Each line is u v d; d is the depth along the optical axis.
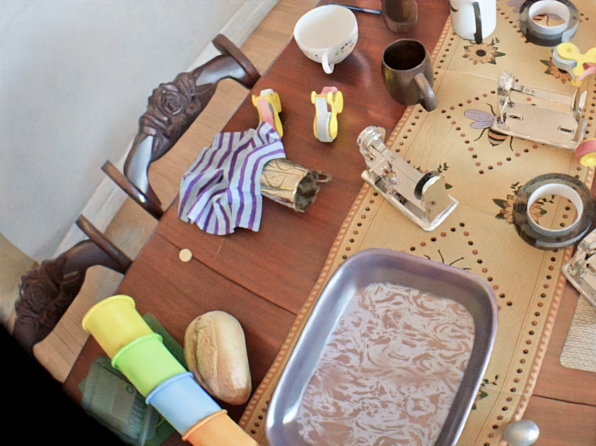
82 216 0.599
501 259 0.636
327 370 0.503
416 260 0.595
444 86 0.893
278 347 0.534
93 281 1.201
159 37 1.663
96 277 1.216
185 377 0.415
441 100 0.870
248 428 0.422
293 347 0.496
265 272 0.629
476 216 0.694
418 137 0.813
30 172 1.088
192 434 0.342
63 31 1.229
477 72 0.913
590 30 0.971
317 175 0.728
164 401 0.363
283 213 0.710
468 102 0.862
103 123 1.418
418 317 0.566
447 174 0.755
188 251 0.644
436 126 0.828
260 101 0.800
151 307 0.559
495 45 0.962
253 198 0.725
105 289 1.186
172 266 0.622
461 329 0.549
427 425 0.439
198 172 0.766
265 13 2.253
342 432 0.428
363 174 0.755
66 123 1.253
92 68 1.361
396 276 0.606
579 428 0.420
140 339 0.416
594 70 0.869
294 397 0.458
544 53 0.935
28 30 1.091
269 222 0.697
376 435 0.426
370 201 0.723
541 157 0.764
